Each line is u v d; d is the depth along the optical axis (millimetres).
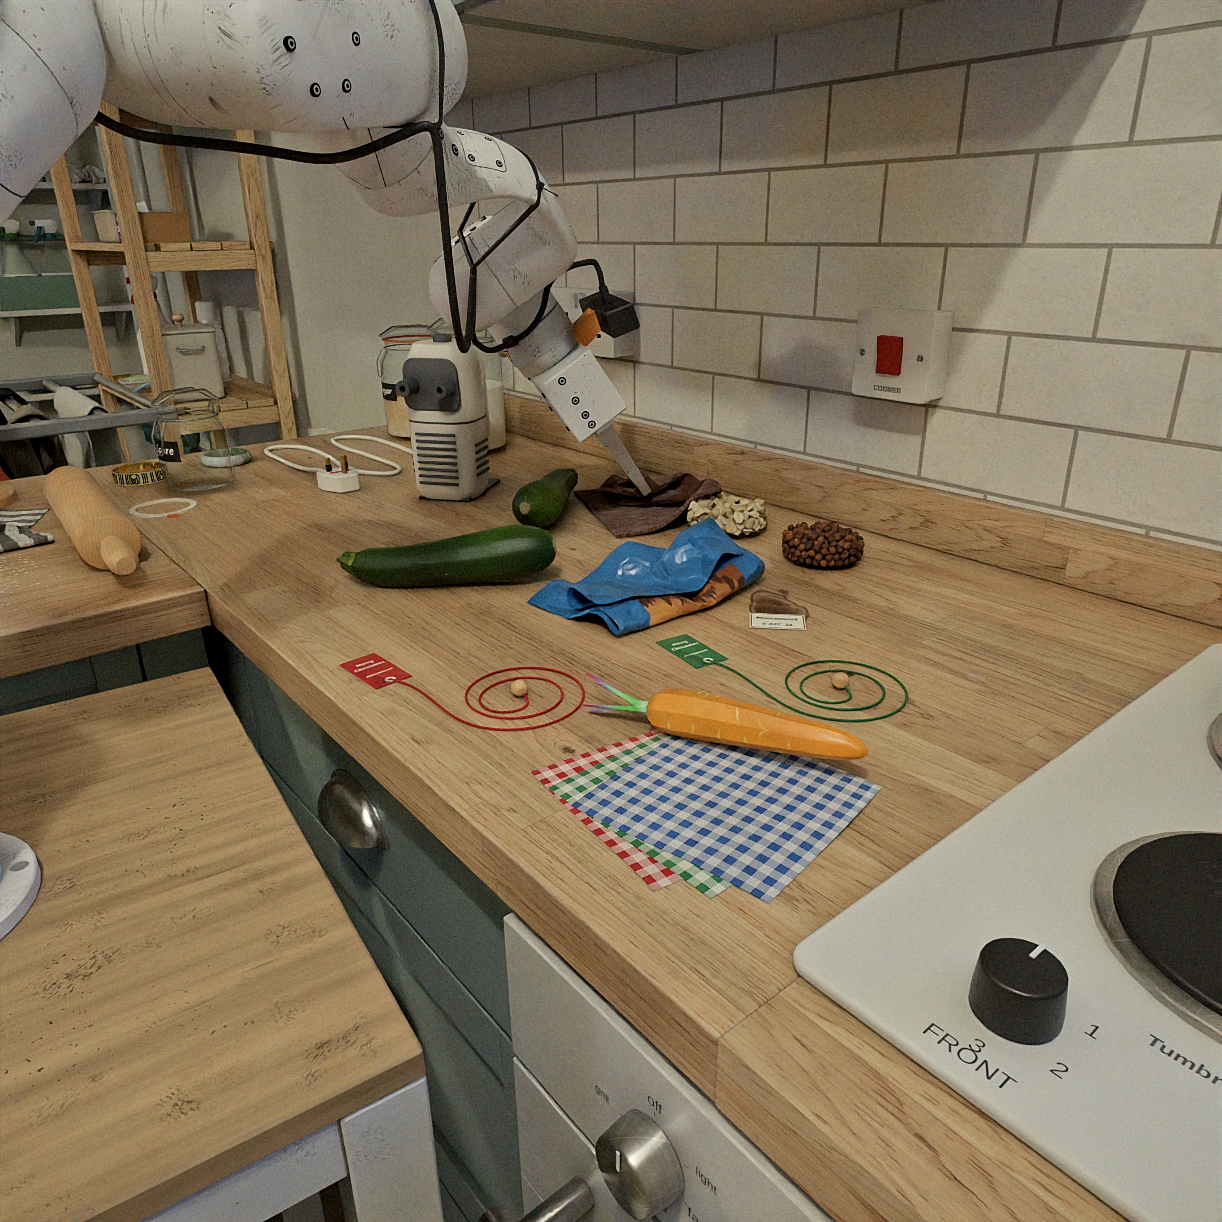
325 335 1990
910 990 382
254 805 543
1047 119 757
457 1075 725
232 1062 375
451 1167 774
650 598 763
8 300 2814
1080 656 694
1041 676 664
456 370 1036
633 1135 417
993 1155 322
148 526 1026
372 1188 389
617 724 605
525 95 1267
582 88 1176
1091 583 810
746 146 999
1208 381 715
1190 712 597
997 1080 341
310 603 808
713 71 1008
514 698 640
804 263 979
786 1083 350
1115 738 567
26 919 454
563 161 1240
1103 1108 330
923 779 541
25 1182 328
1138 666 677
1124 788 517
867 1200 321
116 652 848
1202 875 434
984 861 459
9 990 412
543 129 1255
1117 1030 362
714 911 438
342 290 1869
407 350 1382
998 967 361
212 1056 378
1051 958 365
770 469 1069
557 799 526
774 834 490
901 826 499
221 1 437
